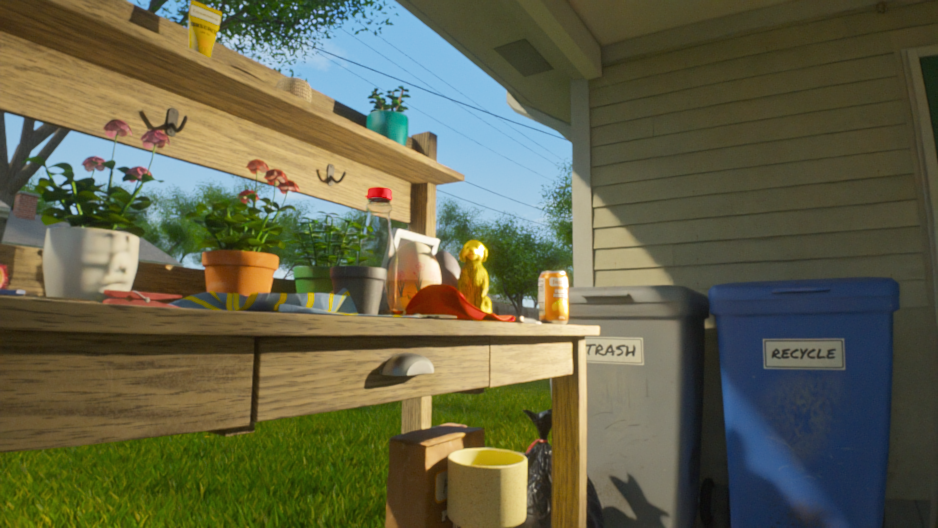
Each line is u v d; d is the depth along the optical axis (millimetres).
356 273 760
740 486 1742
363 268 763
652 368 1937
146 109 911
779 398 1699
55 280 647
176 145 957
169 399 439
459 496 1014
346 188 1325
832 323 1626
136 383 416
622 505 1961
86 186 689
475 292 1082
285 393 541
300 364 560
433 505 1056
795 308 1675
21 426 341
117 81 867
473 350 853
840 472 1577
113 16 726
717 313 1813
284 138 1172
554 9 2390
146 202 741
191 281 967
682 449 1878
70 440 368
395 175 1476
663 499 1881
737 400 1771
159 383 433
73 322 347
